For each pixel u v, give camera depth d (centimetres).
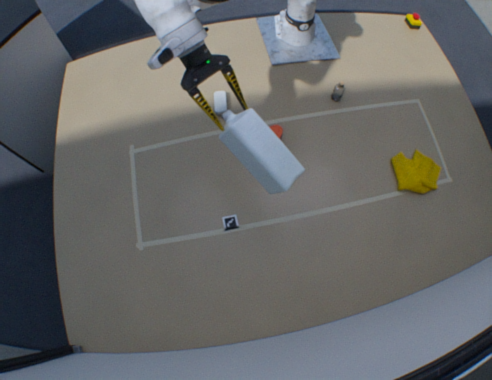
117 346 85.5
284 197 100.6
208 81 115.6
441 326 44.4
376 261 93.0
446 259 91.5
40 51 110.8
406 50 121.5
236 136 61.8
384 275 91.3
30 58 108.8
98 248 96.2
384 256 93.3
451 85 115.5
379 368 37.4
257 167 65.4
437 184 100.5
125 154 106.8
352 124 108.6
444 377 23.5
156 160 105.7
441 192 99.5
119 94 115.4
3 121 120.0
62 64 127.8
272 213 99.0
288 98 112.4
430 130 107.7
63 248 96.1
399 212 97.8
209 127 109.2
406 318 61.2
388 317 69.1
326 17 127.4
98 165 105.8
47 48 112.9
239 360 64.4
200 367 62.2
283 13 115.7
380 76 115.9
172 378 54.4
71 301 90.1
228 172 103.7
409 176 97.8
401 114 110.0
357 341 57.0
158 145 107.5
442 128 108.1
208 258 95.0
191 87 57.6
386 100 112.1
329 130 107.9
